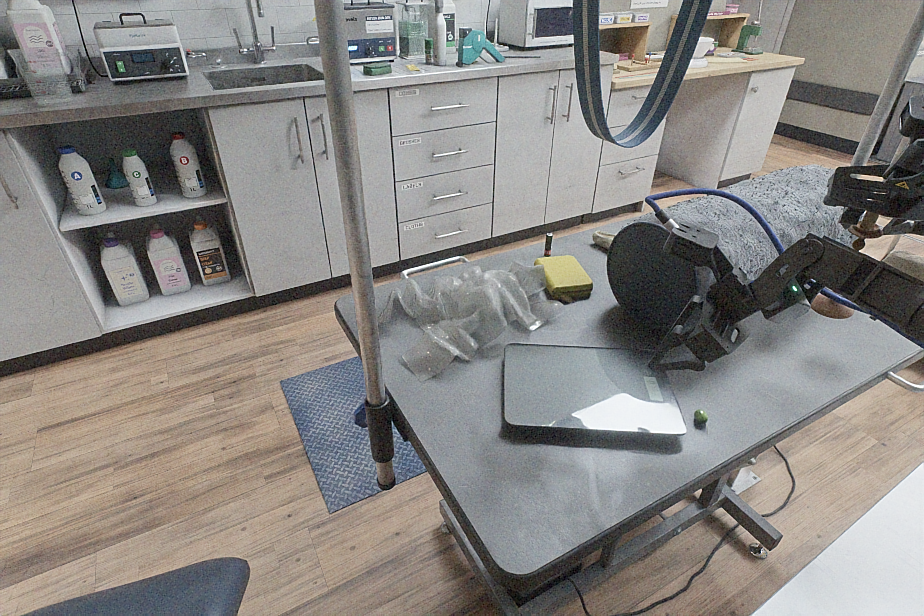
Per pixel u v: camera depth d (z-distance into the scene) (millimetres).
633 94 2595
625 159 2795
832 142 4121
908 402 1790
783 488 1499
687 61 685
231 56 2161
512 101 2268
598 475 623
